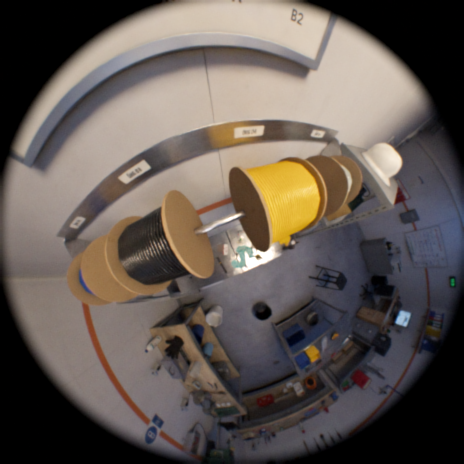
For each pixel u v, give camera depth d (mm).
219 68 52
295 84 78
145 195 226
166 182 229
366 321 902
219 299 1598
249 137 194
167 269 150
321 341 630
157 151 140
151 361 436
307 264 1754
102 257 148
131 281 132
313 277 1553
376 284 1273
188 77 54
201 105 102
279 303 1549
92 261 118
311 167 153
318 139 233
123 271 123
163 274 154
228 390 489
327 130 193
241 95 100
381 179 207
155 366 410
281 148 262
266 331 1377
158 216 149
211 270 230
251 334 1368
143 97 52
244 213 243
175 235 130
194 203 385
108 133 62
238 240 963
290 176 153
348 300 1406
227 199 465
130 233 137
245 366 1102
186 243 158
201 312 1318
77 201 92
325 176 222
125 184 155
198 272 155
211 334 1193
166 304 1194
